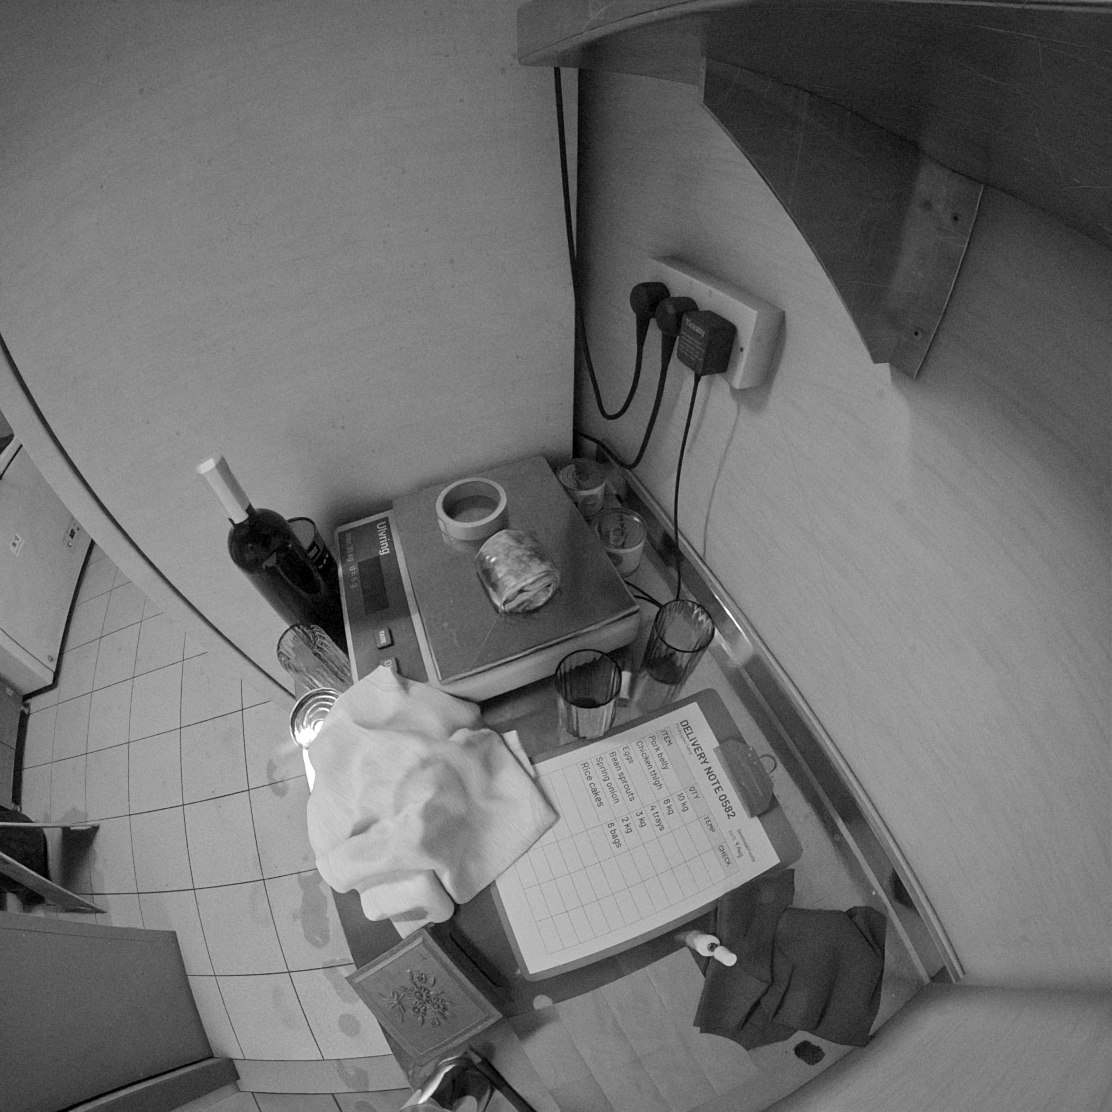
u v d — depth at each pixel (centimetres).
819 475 34.6
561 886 36.9
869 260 17.0
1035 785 17.9
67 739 107.8
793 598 42.4
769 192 26.8
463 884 36.2
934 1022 17.7
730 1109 18.7
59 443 34.8
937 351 20.7
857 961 26.8
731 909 33.2
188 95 18.0
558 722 48.7
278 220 33.3
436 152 34.9
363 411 54.7
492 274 48.3
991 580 21.4
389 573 53.1
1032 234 11.1
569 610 47.8
